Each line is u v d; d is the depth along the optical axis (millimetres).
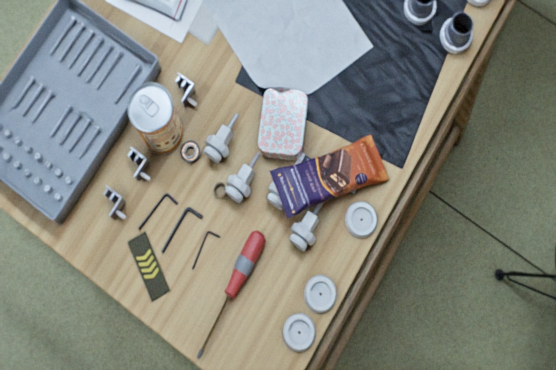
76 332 1814
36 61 1182
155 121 1048
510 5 1273
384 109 1157
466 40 1155
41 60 1182
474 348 1792
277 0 1202
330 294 1087
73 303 1831
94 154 1144
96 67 1170
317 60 1176
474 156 1906
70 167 1139
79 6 1190
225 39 1190
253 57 1180
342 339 1687
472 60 1177
